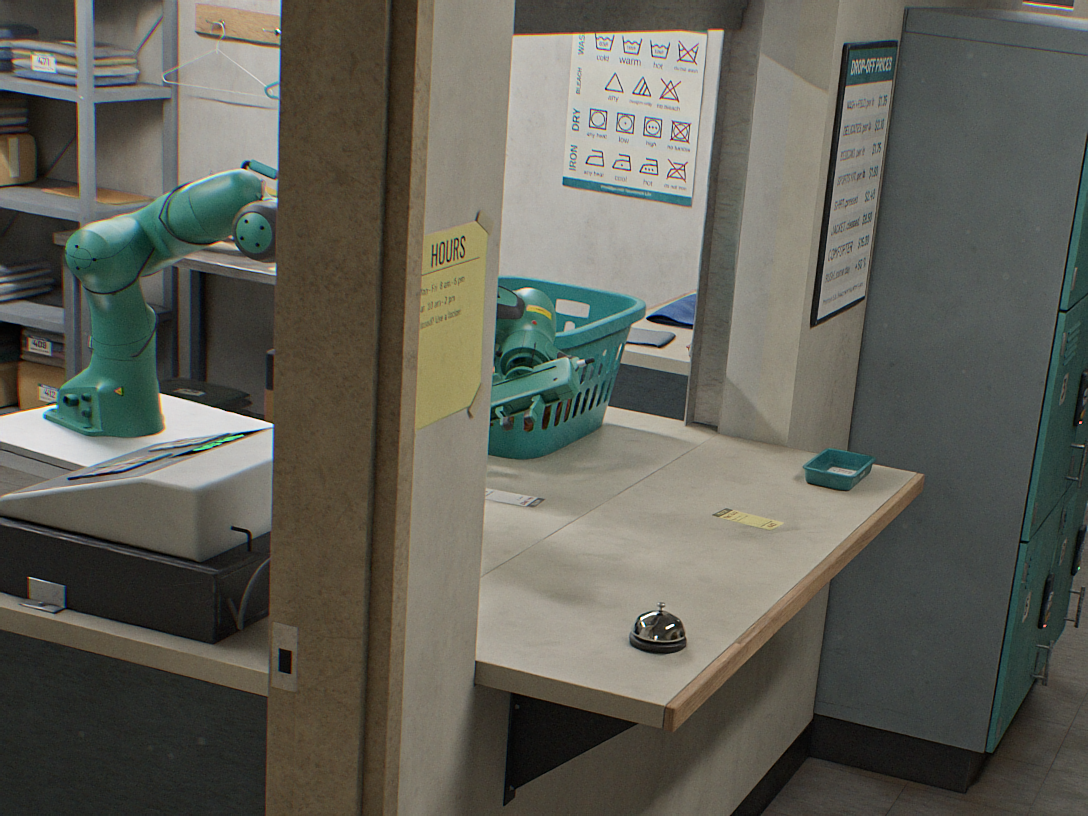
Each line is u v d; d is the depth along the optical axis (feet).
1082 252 13.425
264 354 19.981
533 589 9.377
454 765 8.437
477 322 7.695
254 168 18.860
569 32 9.539
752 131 11.979
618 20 10.093
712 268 12.515
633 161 17.984
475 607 8.289
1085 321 14.358
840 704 14.830
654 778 11.321
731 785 13.049
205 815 8.377
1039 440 13.678
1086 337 14.610
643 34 17.574
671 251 18.151
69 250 10.477
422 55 6.733
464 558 8.071
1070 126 12.923
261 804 8.256
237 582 8.313
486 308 7.757
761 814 13.989
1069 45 12.763
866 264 13.386
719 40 17.373
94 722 8.421
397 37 6.690
